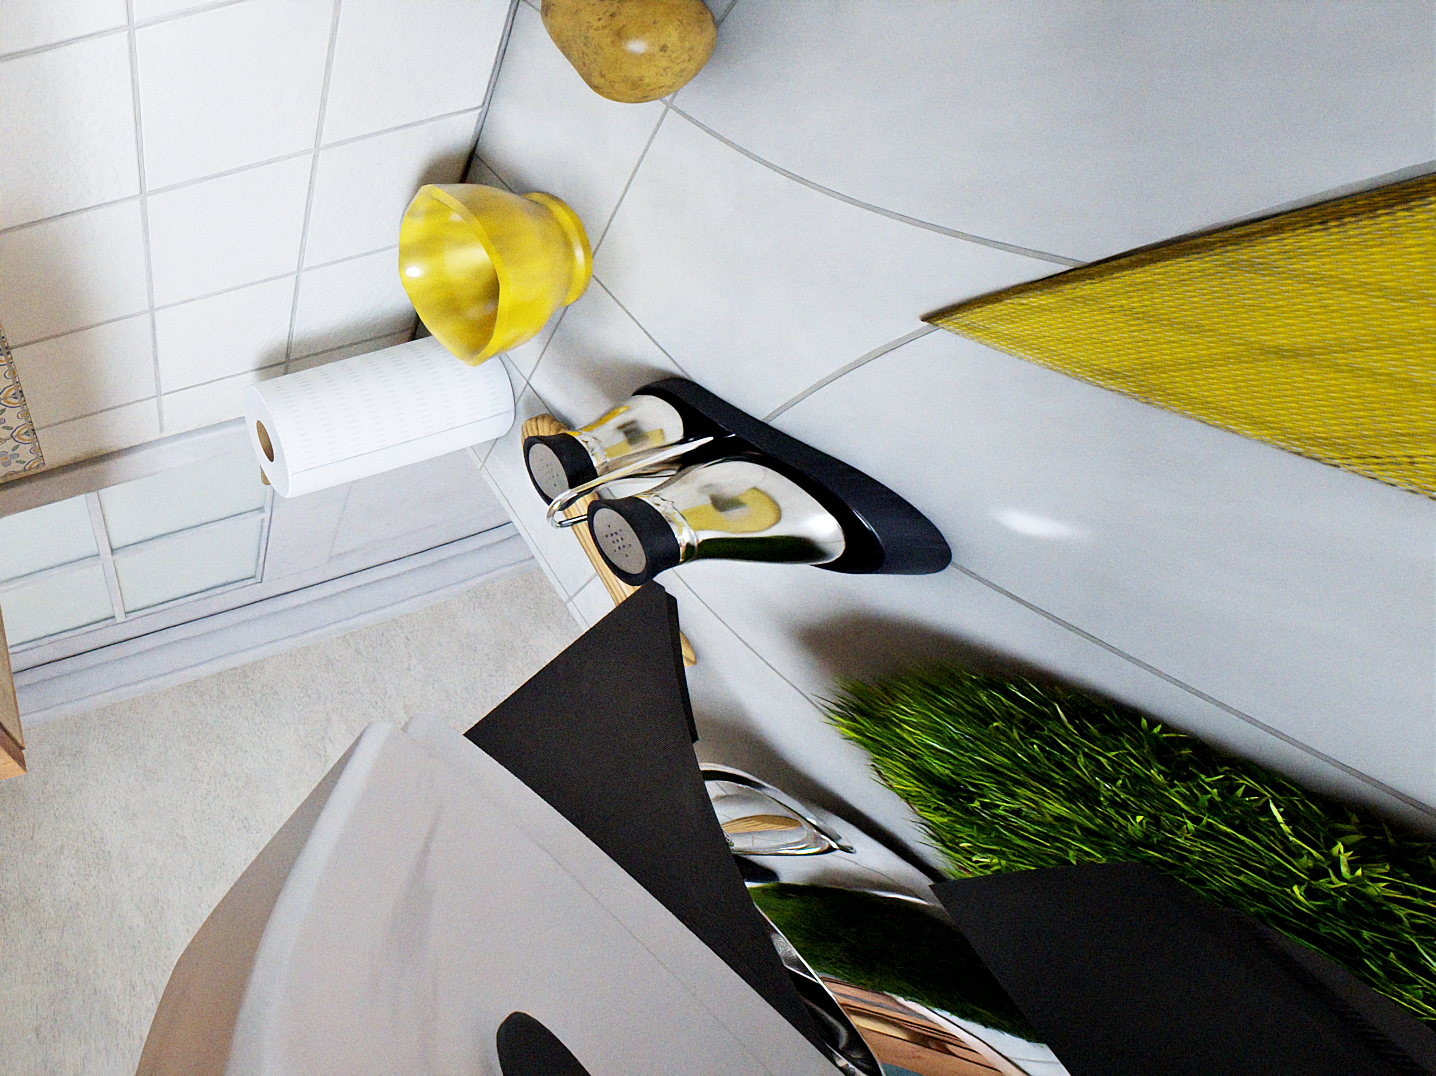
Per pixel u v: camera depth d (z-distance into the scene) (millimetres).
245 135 592
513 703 91
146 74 532
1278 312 331
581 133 528
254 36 530
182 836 1494
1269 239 327
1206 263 333
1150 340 345
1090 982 110
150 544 1339
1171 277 337
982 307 362
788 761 530
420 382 694
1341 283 325
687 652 547
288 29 533
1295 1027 103
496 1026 50
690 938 71
